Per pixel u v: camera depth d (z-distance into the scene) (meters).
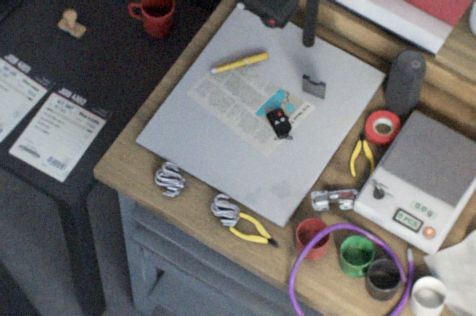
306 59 3.176
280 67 3.166
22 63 3.353
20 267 3.926
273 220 2.998
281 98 3.130
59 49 3.373
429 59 3.101
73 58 3.362
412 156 3.016
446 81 3.119
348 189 3.044
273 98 3.130
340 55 3.181
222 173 3.045
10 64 3.352
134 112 3.297
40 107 3.300
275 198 3.019
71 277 3.914
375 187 2.968
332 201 3.013
